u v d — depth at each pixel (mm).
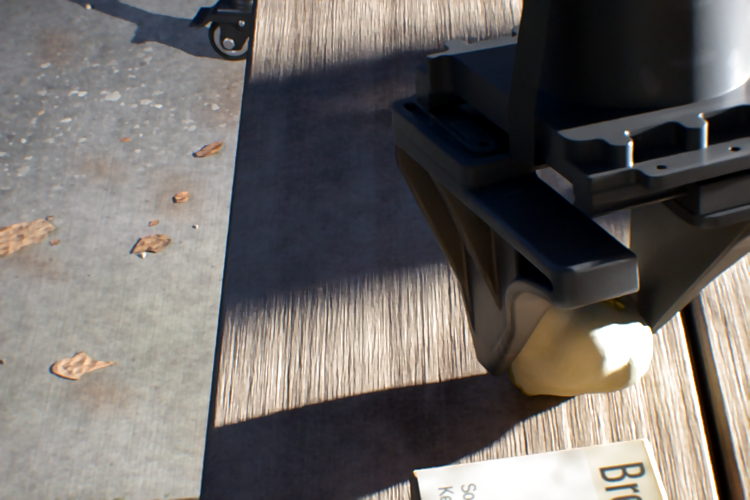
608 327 556
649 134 470
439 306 624
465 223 532
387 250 652
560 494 479
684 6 468
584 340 553
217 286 2056
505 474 487
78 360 1968
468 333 611
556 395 583
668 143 473
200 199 2195
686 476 549
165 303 2039
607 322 556
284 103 735
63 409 1910
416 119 526
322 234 663
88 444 1863
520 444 567
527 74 476
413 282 636
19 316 2042
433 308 623
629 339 561
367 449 571
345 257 650
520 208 489
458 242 560
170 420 1883
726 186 467
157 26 2539
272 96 740
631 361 561
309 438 577
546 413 577
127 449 1852
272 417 586
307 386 597
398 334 614
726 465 556
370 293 633
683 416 570
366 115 723
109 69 2457
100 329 2012
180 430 1869
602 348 553
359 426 579
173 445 1852
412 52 759
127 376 1944
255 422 585
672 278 566
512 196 495
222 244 2119
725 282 621
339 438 576
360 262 647
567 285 460
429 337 611
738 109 477
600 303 562
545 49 486
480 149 506
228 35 2414
